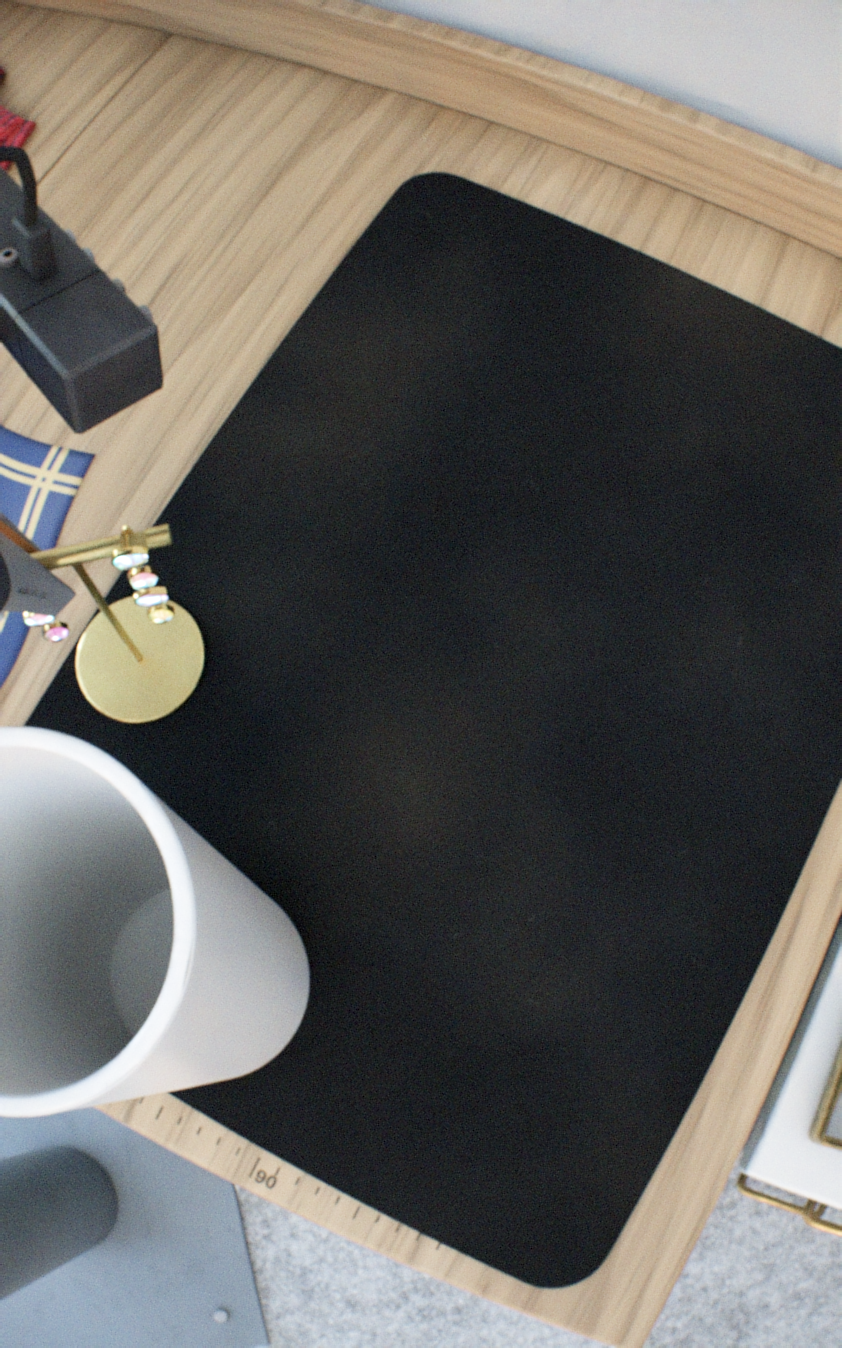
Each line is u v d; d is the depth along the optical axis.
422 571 0.560
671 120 0.598
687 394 0.596
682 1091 0.477
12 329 0.295
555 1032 0.487
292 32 0.658
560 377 0.598
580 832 0.518
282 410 0.590
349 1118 0.473
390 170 0.653
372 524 0.568
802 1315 1.206
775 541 0.567
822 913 0.507
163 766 0.527
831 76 0.550
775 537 0.568
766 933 0.501
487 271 0.622
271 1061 0.482
